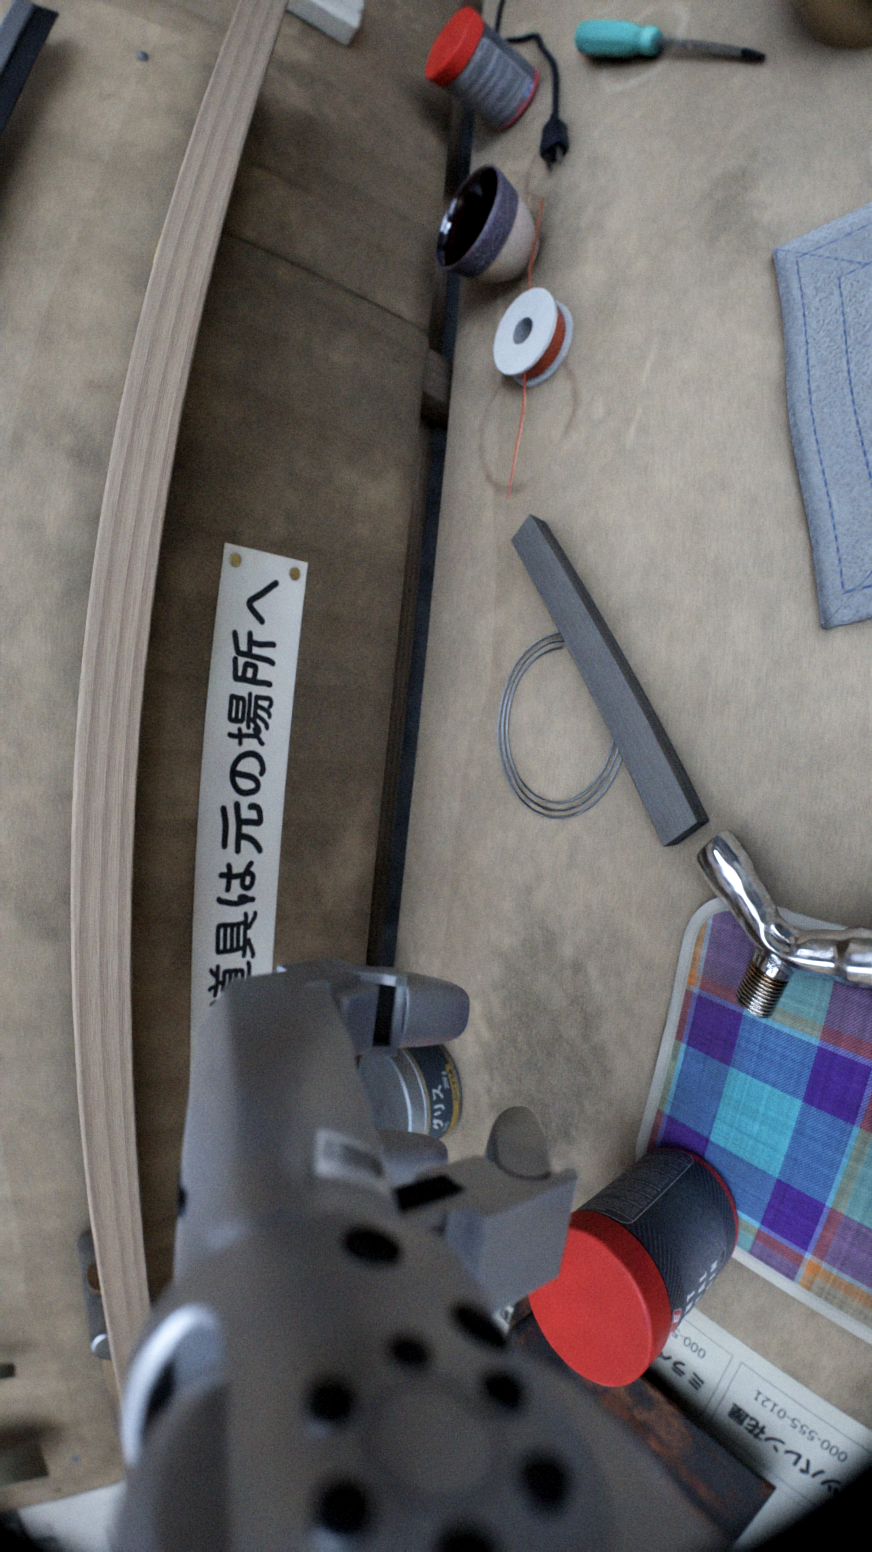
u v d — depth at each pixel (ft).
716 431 0.879
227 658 1.291
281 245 1.252
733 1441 0.570
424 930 1.523
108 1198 0.757
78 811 0.726
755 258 0.783
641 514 1.022
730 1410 0.597
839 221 0.626
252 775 1.350
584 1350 0.582
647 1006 0.928
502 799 1.309
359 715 1.516
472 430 1.495
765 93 0.705
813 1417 0.484
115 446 0.711
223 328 1.198
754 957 0.711
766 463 0.798
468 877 1.388
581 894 1.090
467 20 1.106
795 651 0.758
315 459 1.377
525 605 1.288
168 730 1.224
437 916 1.480
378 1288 0.168
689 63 0.840
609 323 1.088
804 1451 0.470
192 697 1.251
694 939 0.857
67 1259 1.010
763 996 0.684
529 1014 1.171
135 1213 0.785
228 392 1.227
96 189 0.895
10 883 0.956
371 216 1.392
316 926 1.486
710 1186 0.707
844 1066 0.610
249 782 1.346
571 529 1.178
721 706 0.867
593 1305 0.589
